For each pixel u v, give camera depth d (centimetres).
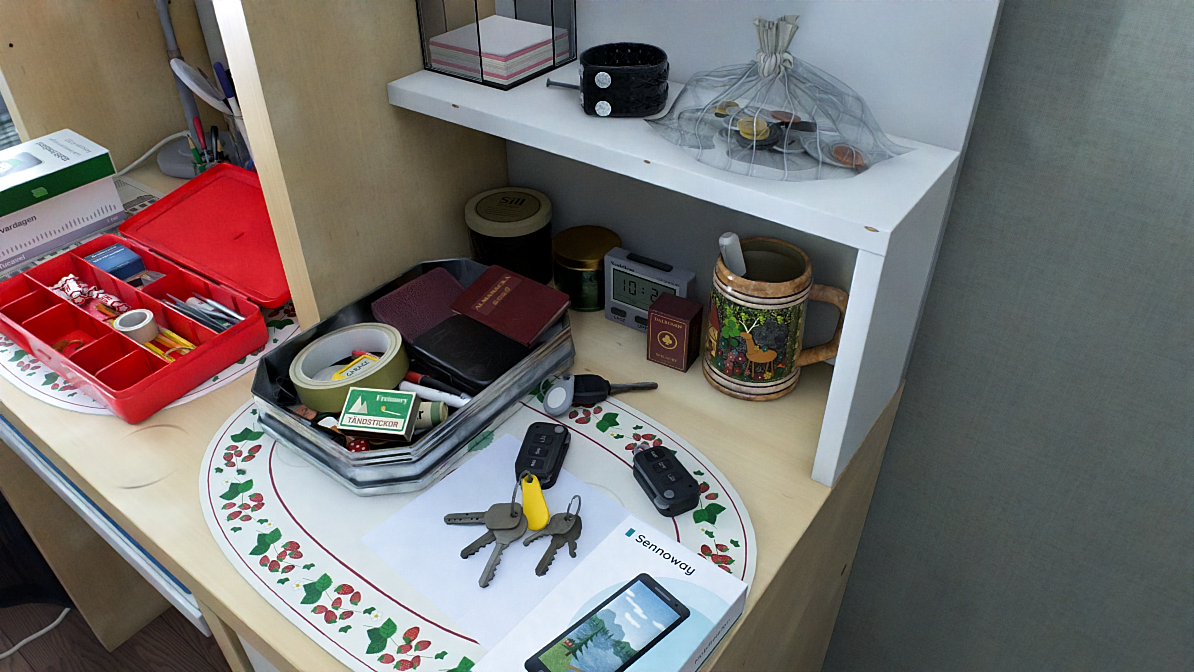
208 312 78.6
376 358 71.4
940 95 57.0
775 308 65.0
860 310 53.1
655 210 78.1
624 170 58.9
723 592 50.7
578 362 75.3
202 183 95.6
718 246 75.7
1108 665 78.5
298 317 76.0
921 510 83.3
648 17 68.0
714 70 66.8
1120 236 59.1
